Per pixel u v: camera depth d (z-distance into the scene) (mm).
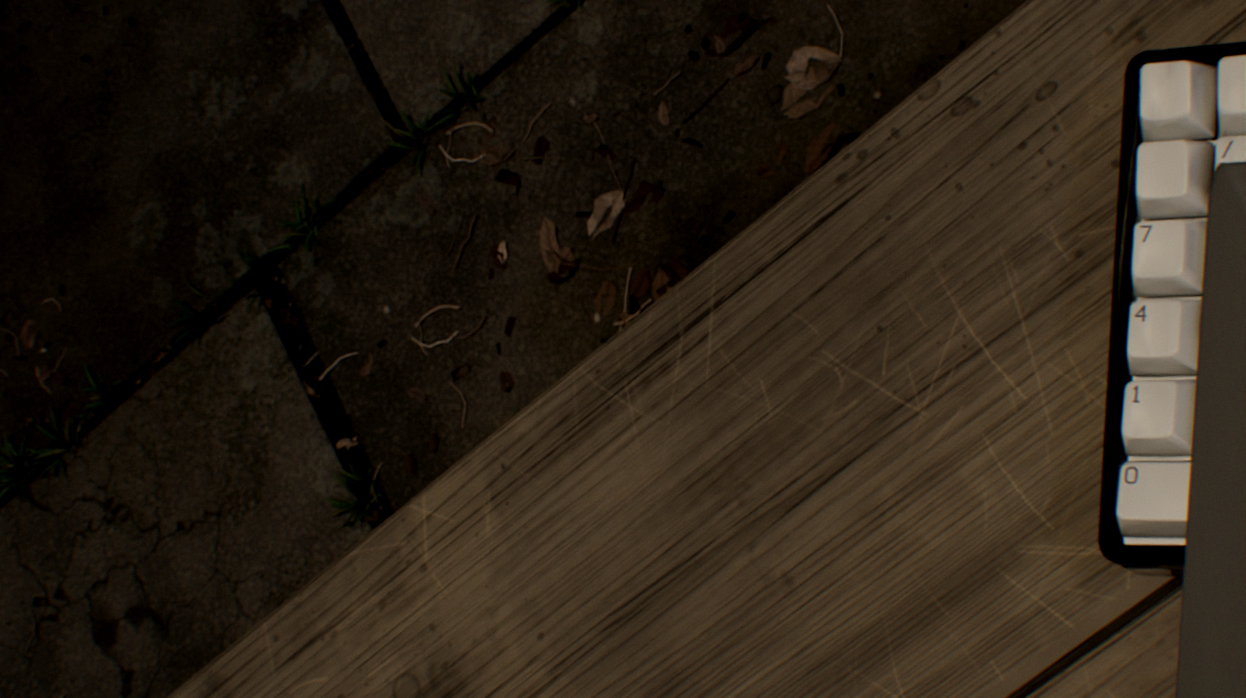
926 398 655
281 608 744
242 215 1838
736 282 692
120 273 1885
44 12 1993
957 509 643
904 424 656
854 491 659
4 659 1854
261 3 1879
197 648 1766
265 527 1761
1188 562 128
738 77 1652
